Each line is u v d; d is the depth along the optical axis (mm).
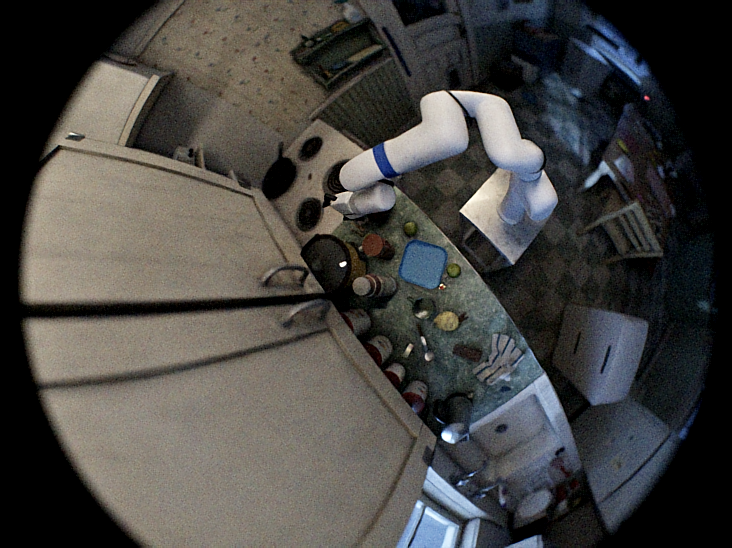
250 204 469
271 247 427
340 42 665
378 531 116
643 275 745
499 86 1368
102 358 50
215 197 358
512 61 1020
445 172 1694
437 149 328
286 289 363
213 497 63
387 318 932
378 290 719
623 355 439
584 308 948
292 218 1150
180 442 83
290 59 650
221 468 96
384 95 1260
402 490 198
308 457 175
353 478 185
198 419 117
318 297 460
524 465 609
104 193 88
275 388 220
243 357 214
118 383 59
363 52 770
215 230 307
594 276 1136
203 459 89
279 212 1187
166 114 422
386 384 390
